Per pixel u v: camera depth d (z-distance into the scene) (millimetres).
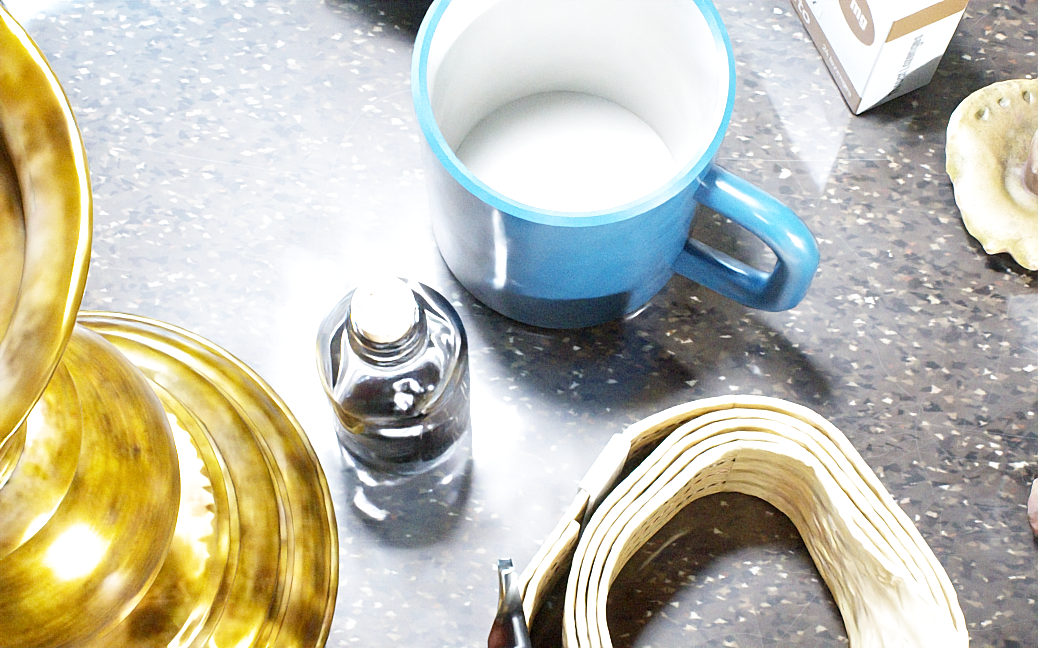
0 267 345
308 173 619
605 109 619
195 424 549
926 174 619
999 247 599
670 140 608
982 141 604
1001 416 596
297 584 569
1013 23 634
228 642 545
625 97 613
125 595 477
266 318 605
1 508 435
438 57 544
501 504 588
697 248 584
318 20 634
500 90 608
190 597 532
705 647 576
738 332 604
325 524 582
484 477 591
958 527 587
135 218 615
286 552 568
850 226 614
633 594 581
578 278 554
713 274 580
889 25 567
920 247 612
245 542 551
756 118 625
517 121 618
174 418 547
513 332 604
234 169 619
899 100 627
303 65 630
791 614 579
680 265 585
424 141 526
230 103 626
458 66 569
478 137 616
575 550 584
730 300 607
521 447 593
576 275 551
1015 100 609
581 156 614
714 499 589
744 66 630
